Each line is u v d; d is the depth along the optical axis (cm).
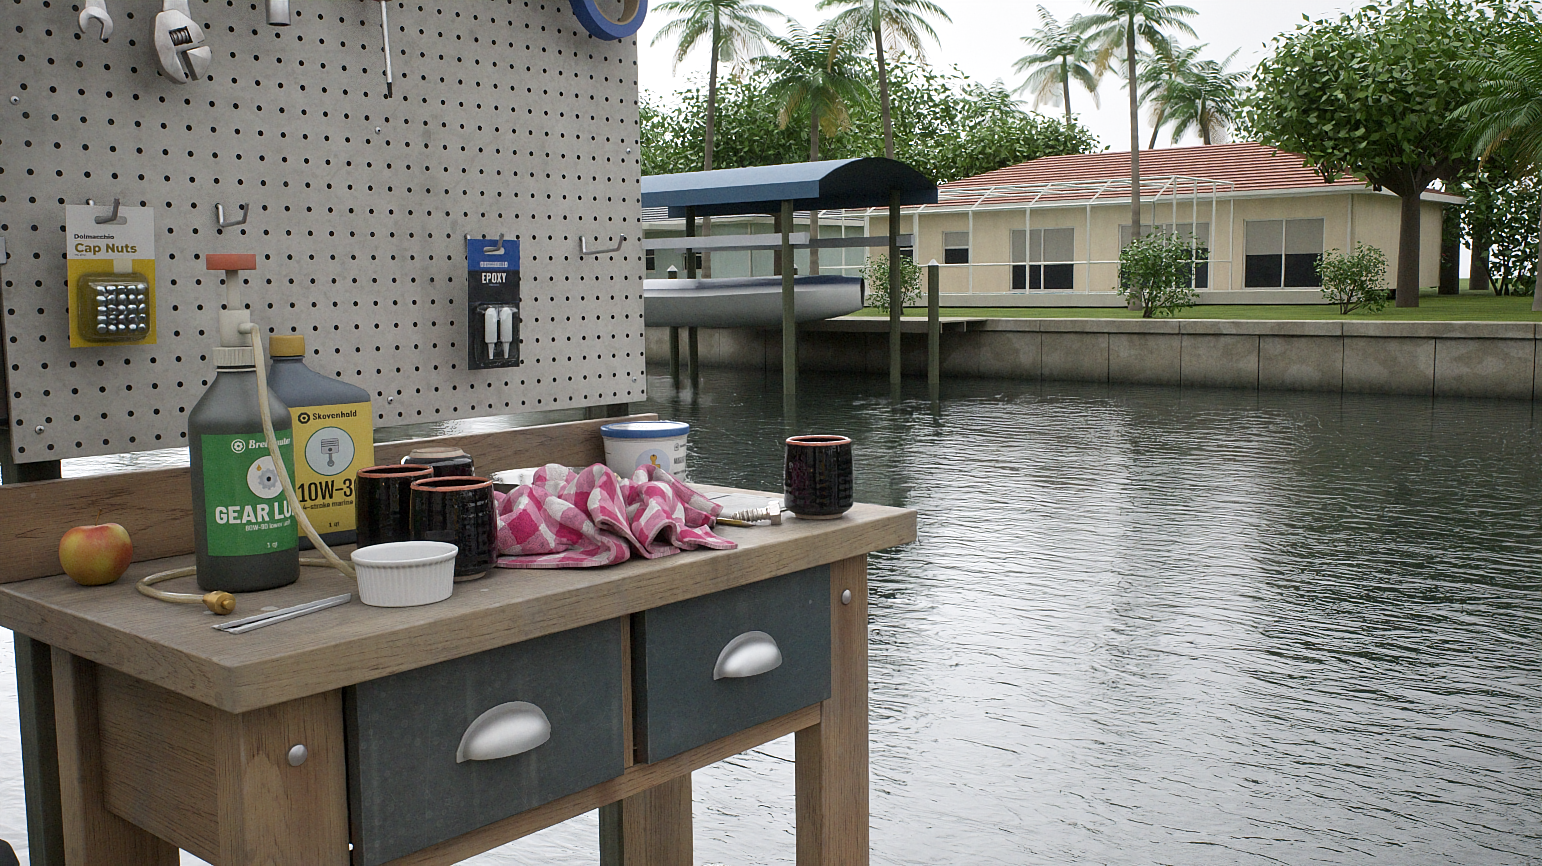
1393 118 3458.9
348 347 155.2
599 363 183.0
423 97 160.4
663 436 176.9
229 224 141.4
